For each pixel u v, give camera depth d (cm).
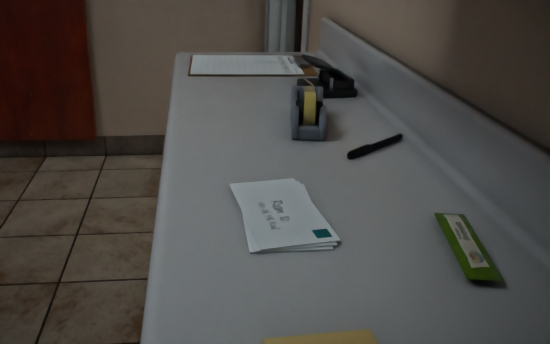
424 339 45.7
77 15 269.9
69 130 291.4
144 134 304.1
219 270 54.6
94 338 168.0
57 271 200.7
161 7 279.8
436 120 82.9
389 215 66.0
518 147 62.1
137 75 291.5
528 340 45.8
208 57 146.7
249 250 57.8
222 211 66.3
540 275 54.7
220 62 141.3
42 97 283.9
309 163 80.7
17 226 230.9
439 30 87.6
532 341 45.7
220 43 289.5
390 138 88.4
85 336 168.7
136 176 280.1
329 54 146.4
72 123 290.1
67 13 269.2
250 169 78.2
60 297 186.5
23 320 175.2
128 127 301.7
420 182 75.0
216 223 63.5
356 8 131.2
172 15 281.8
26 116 287.1
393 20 107.4
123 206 249.2
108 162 296.5
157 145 306.3
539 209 58.5
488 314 48.9
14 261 206.3
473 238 58.2
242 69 134.3
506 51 69.1
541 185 58.1
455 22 82.2
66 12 269.0
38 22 270.0
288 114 102.6
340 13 145.3
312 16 178.8
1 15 267.7
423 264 56.2
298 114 89.8
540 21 62.2
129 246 217.6
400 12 103.7
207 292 51.2
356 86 121.4
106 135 302.1
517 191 62.5
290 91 117.7
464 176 74.6
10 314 177.8
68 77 280.9
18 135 290.7
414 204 68.8
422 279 53.8
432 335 46.2
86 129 291.7
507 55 68.9
